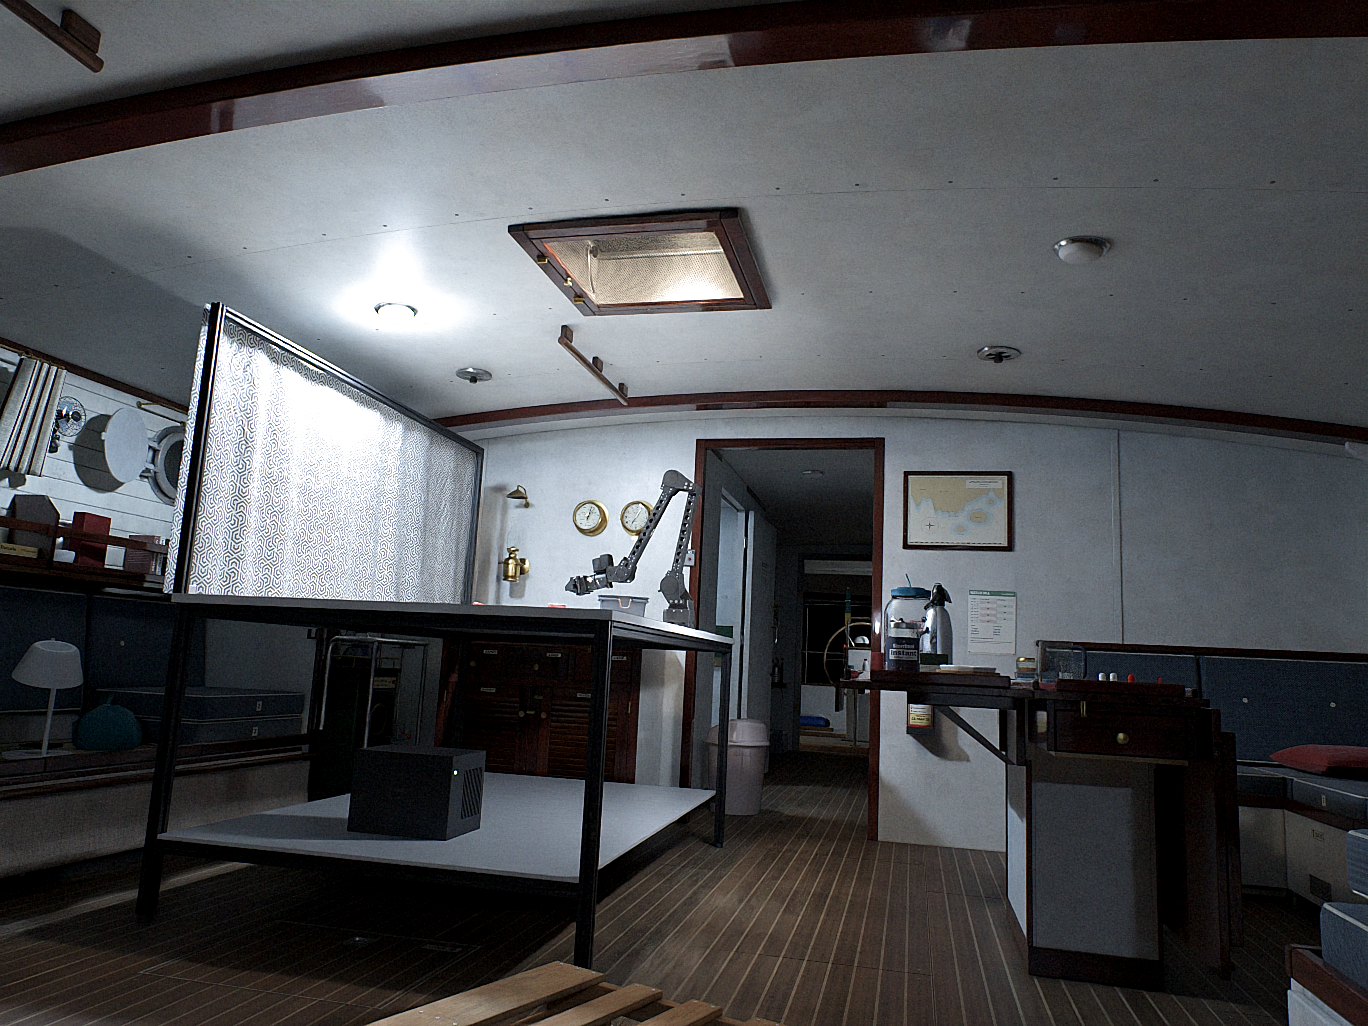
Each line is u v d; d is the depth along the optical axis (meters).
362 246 2.993
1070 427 4.558
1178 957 2.752
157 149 2.432
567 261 3.182
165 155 2.460
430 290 3.335
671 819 3.305
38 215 2.709
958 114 2.181
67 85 2.170
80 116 2.240
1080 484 4.504
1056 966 2.500
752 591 6.585
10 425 3.346
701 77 2.119
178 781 3.338
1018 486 4.568
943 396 4.266
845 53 1.916
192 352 3.753
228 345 2.956
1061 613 4.430
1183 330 3.247
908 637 2.386
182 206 2.712
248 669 4.277
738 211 2.731
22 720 3.479
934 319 3.433
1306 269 2.691
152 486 4.121
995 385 4.109
